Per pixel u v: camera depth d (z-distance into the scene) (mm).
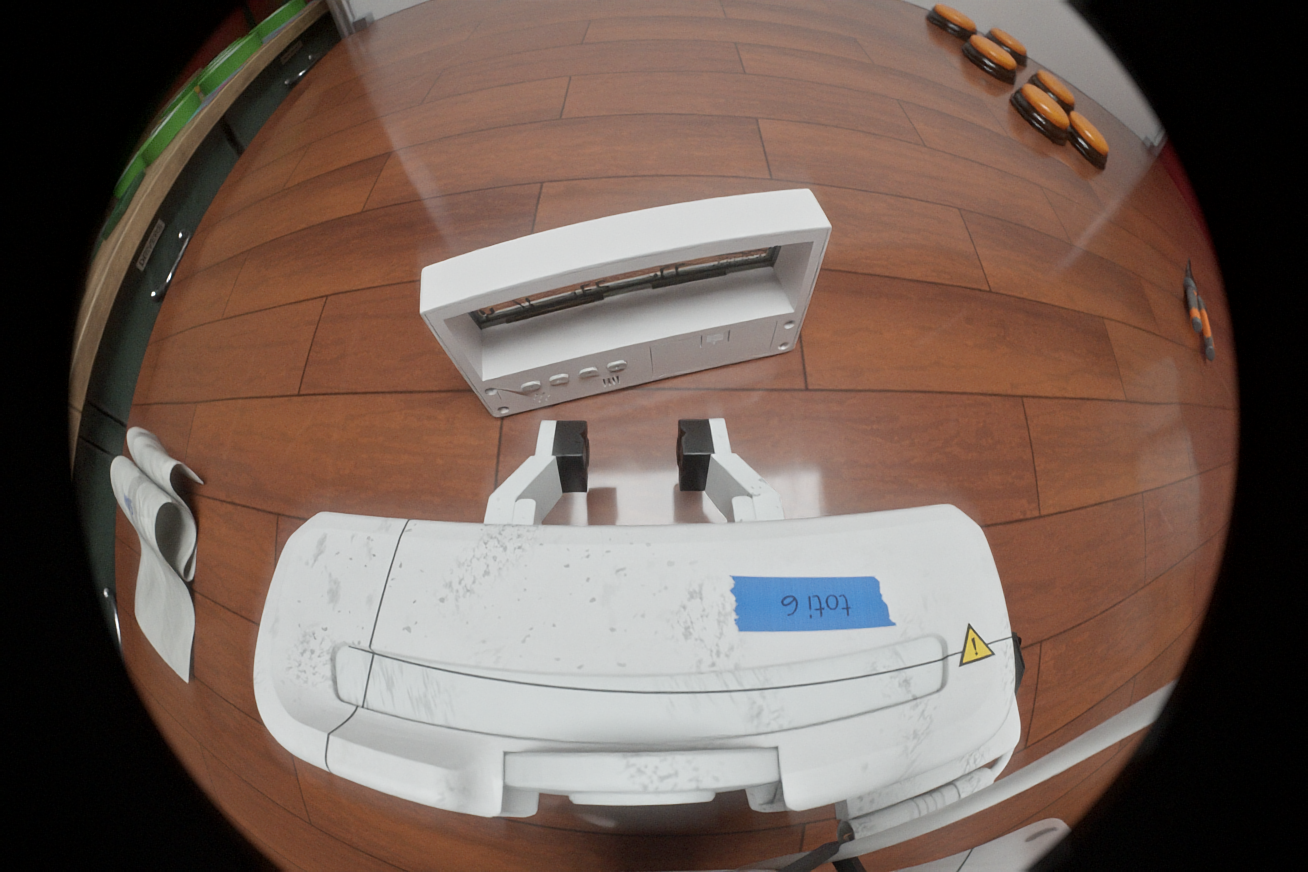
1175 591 152
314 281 250
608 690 87
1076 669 154
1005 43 376
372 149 295
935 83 322
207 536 193
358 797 146
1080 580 173
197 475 206
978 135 293
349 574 98
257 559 190
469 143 284
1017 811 124
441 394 219
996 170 276
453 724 78
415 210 263
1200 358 219
